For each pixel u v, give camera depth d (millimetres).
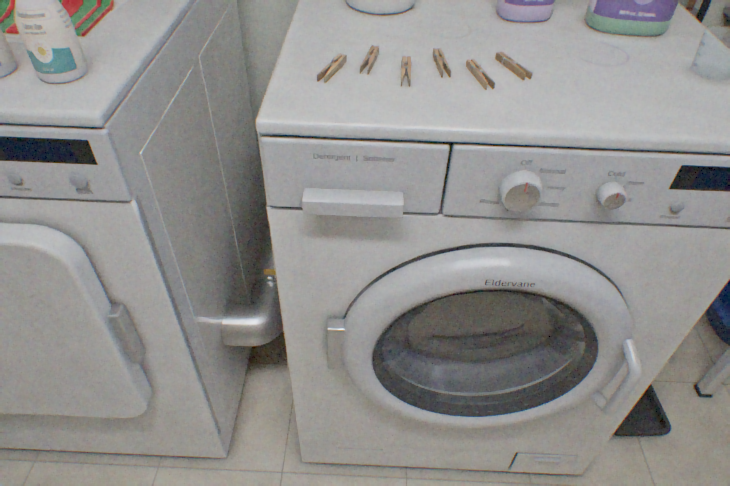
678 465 1329
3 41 668
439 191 686
